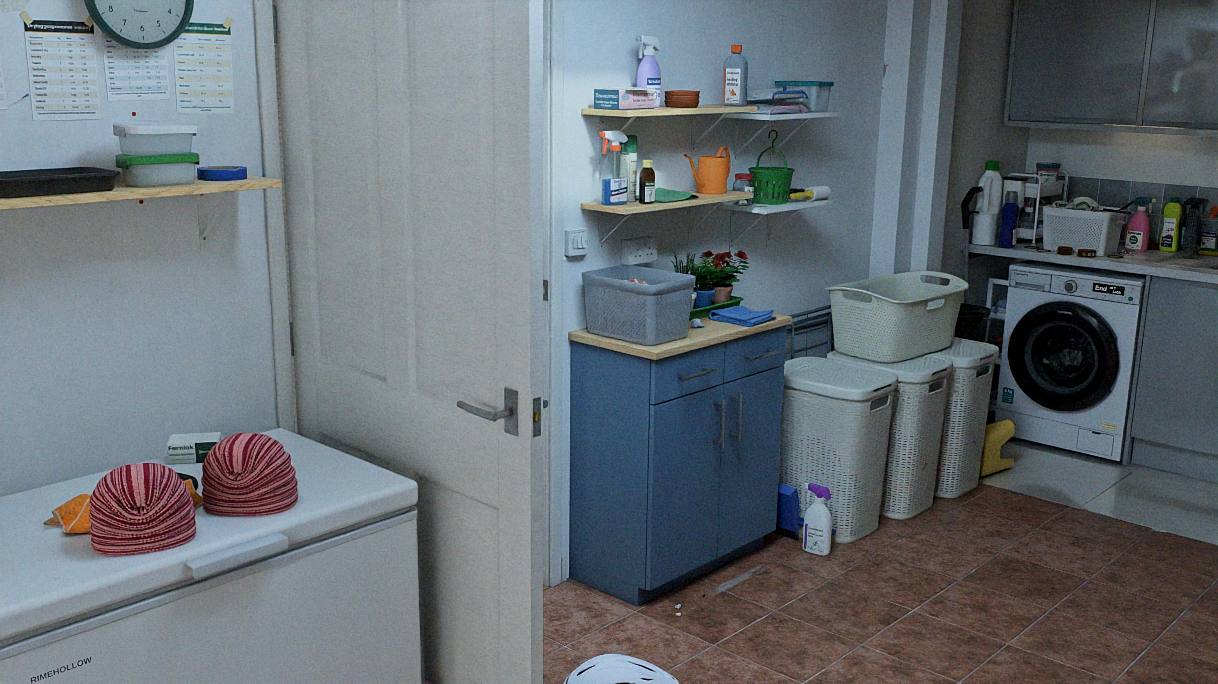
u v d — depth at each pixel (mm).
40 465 2659
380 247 2746
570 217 3773
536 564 2533
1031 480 5087
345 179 2790
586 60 3701
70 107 2567
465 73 2411
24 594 2029
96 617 2099
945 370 4587
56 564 2148
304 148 2891
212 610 2270
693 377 3717
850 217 5027
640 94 3689
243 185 2687
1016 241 5705
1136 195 5666
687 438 3825
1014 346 5480
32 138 2522
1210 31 4999
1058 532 4527
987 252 5546
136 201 2714
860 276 5175
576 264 3832
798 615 3824
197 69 2764
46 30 2502
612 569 3921
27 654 2016
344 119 2752
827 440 4326
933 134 5064
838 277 5041
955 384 4730
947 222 5496
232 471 2374
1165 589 4049
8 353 2564
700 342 3765
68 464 2706
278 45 2896
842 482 4329
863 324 4592
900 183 5049
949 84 5054
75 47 2552
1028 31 5526
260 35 2849
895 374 4486
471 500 2655
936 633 3716
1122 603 3940
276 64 4742
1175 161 5527
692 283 3747
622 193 3743
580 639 3648
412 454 2773
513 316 2424
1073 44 5396
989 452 5066
